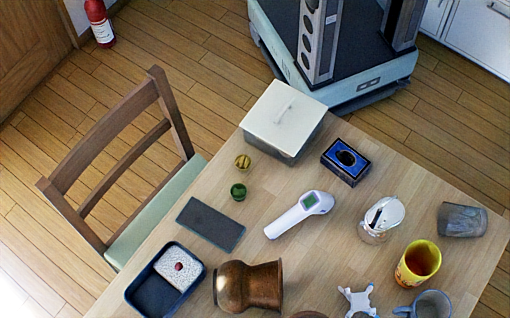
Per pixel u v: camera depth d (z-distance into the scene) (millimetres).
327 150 1287
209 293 1187
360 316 1158
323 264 1212
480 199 2023
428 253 1135
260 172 1315
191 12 2449
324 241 1236
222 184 1302
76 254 1951
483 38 2089
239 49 2348
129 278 1202
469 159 2099
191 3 2474
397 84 2125
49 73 2314
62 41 2275
